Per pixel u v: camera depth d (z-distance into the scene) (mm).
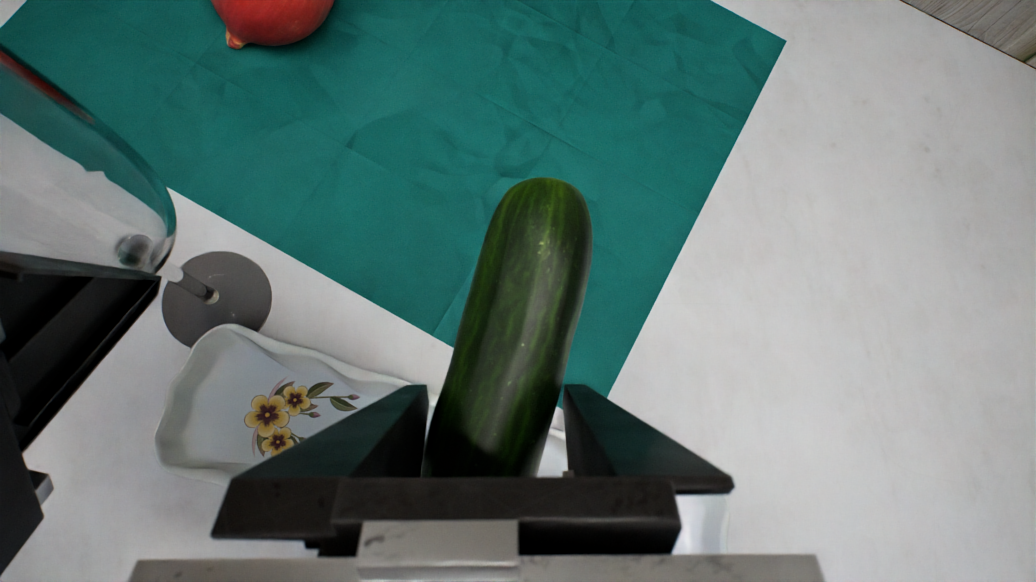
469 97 390
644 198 385
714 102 407
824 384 368
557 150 387
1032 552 356
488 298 185
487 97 391
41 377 172
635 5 419
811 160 404
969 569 350
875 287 386
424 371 346
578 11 413
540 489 94
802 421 361
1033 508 362
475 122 386
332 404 332
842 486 354
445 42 397
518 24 406
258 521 94
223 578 88
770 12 429
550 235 180
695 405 357
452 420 183
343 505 91
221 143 366
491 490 93
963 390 376
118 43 375
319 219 361
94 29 375
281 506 96
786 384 366
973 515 358
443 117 384
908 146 414
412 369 346
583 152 388
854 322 379
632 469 104
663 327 366
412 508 91
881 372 373
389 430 134
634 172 389
